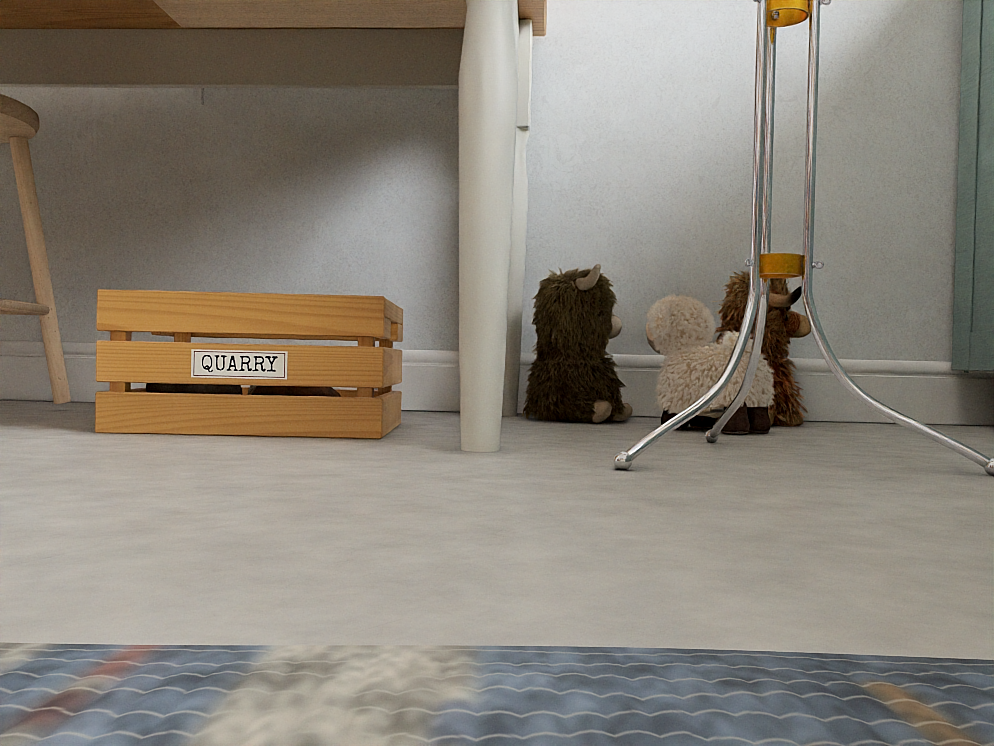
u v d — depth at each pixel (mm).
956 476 858
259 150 1772
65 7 1620
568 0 1729
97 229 1794
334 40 1693
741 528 556
